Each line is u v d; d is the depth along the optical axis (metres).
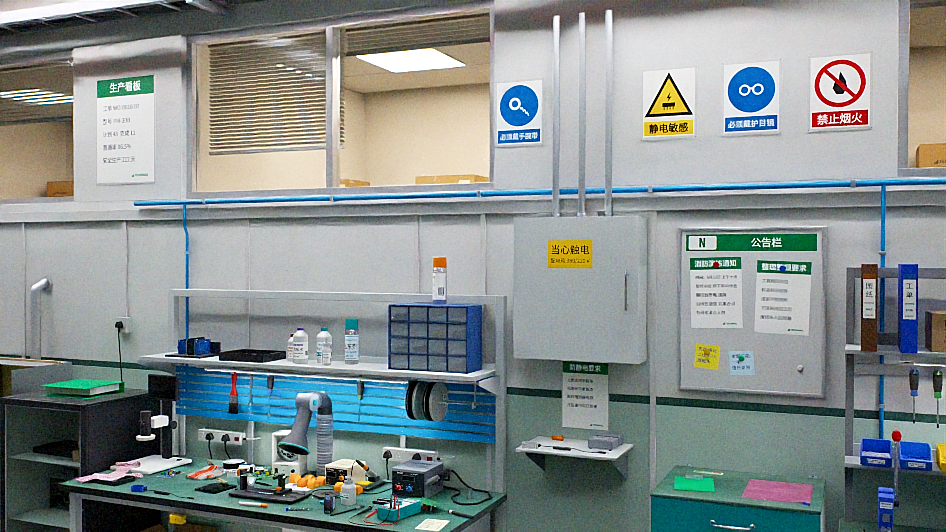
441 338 3.987
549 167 4.038
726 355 3.720
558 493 4.035
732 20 3.714
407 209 4.309
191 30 4.841
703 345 3.757
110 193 5.083
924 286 3.439
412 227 4.317
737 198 3.697
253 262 4.692
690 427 3.798
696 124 3.773
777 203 3.635
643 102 3.862
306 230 4.559
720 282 3.727
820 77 3.577
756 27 3.676
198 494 4.022
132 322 5.026
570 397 4.005
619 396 3.919
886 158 3.488
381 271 4.387
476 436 4.132
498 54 4.131
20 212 5.346
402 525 3.565
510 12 4.106
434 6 4.304
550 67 4.031
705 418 3.772
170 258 4.914
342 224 4.474
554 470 4.041
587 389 3.973
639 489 3.887
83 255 5.169
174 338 4.826
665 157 3.829
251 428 4.646
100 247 5.117
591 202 3.945
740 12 3.701
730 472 3.675
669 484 3.476
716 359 3.736
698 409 3.784
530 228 3.909
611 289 3.767
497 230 4.141
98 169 5.113
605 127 3.871
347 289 4.465
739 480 3.543
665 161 3.830
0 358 5.262
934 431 3.430
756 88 3.675
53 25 5.121
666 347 3.835
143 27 4.975
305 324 4.566
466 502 3.904
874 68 3.502
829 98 3.565
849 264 3.544
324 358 4.215
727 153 3.727
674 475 3.621
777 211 3.650
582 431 3.987
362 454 4.440
